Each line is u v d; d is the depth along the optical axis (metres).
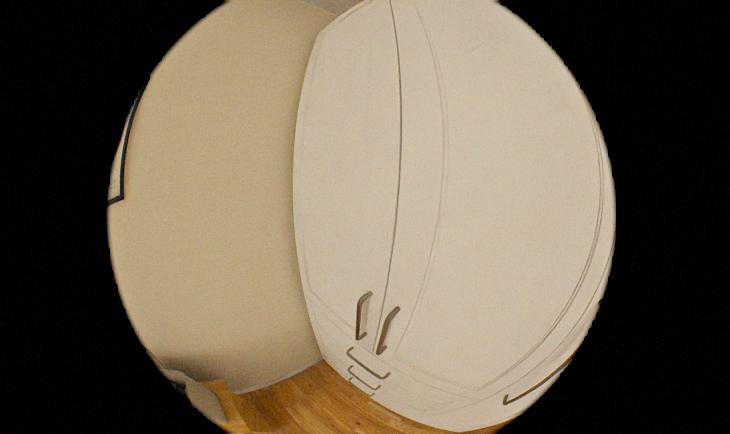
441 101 0.142
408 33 0.118
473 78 0.099
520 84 0.053
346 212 0.306
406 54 0.142
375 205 0.245
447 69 0.118
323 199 0.358
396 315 0.243
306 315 0.658
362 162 0.258
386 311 0.260
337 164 0.305
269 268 0.491
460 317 0.163
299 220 0.465
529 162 0.086
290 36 0.251
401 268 0.226
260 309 0.462
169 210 0.177
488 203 0.134
